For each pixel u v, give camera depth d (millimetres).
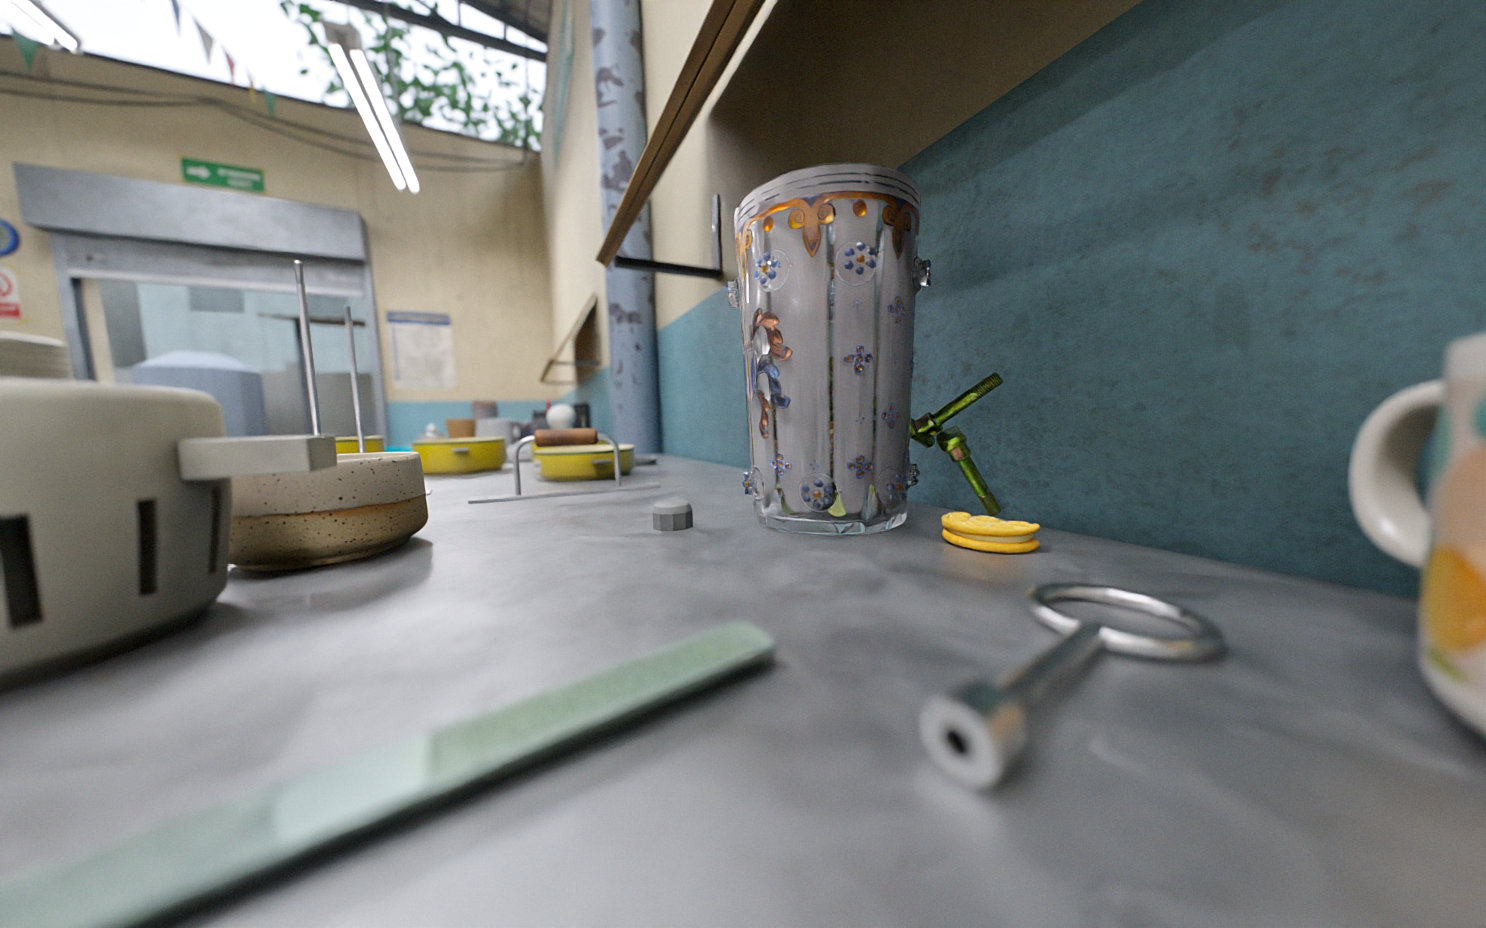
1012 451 328
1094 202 272
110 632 151
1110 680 125
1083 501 289
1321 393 200
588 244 1931
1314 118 197
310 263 3157
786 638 154
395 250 3434
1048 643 146
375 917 70
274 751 107
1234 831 80
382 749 97
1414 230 177
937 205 370
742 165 663
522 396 3892
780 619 169
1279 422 212
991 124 326
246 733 114
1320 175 197
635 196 503
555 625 170
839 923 67
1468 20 165
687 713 116
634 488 503
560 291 3102
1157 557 225
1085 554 233
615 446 500
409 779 88
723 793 91
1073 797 88
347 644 160
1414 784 88
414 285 3501
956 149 352
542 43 3819
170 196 2740
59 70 2668
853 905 70
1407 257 179
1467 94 166
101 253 2730
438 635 165
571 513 383
